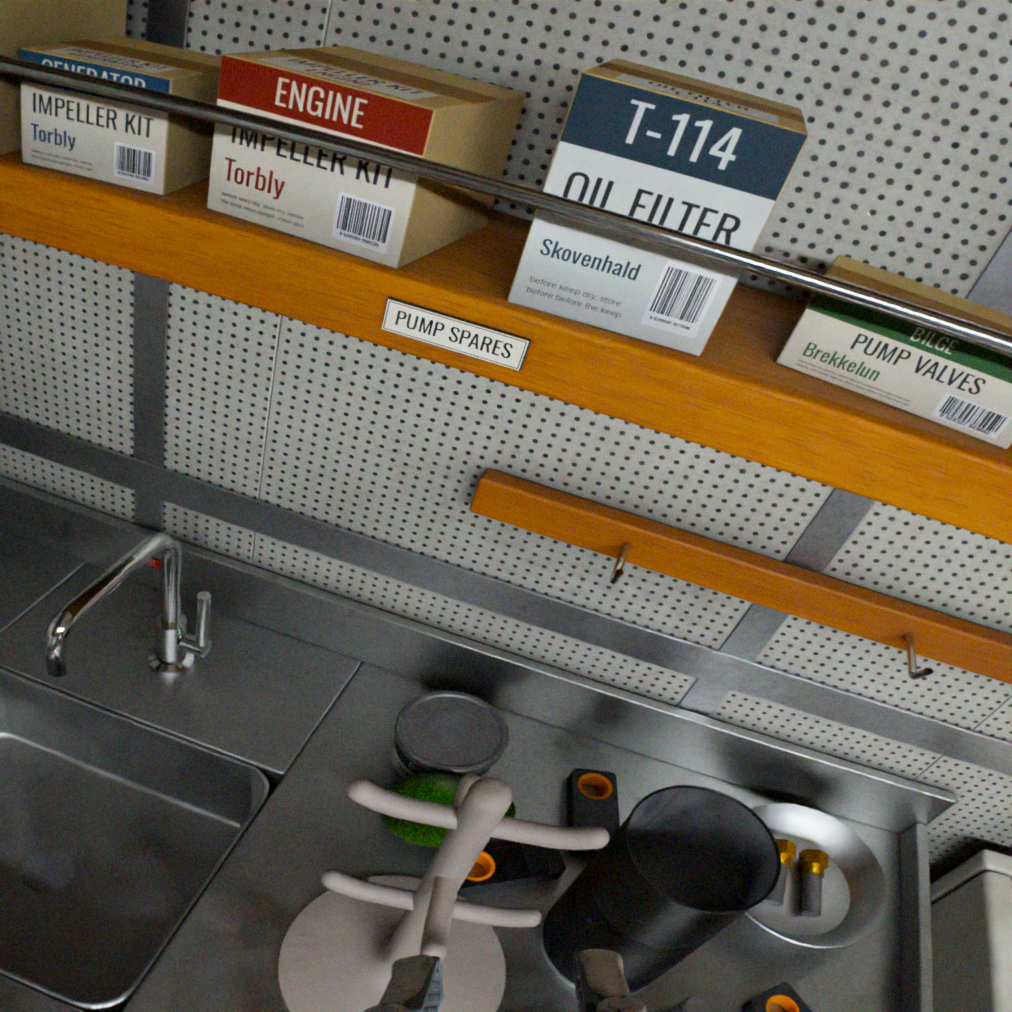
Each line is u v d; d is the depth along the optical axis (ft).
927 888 2.400
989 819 2.594
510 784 2.527
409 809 1.424
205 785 2.522
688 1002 1.874
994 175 1.517
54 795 2.542
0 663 2.452
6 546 2.840
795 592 2.136
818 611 2.154
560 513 2.172
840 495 2.015
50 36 1.448
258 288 1.276
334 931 2.001
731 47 1.502
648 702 2.590
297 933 1.989
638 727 2.647
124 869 2.405
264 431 2.360
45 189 1.260
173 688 2.534
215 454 2.462
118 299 2.209
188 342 2.237
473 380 2.088
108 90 1.142
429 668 2.726
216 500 2.560
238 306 2.127
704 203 1.225
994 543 1.992
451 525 2.395
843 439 1.185
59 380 2.445
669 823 2.015
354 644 2.749
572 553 2.346
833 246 1.678
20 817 2.453
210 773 2.464
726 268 1.279
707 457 2.053
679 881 2.127
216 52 1.739
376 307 1.245
